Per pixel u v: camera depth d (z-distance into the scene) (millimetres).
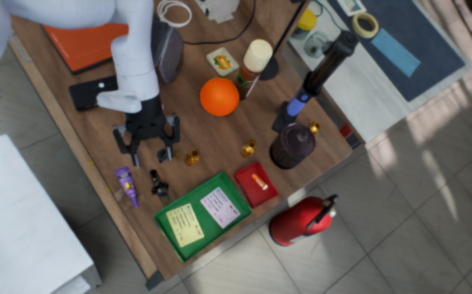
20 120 1592
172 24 1080
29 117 1607
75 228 1494
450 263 1951
